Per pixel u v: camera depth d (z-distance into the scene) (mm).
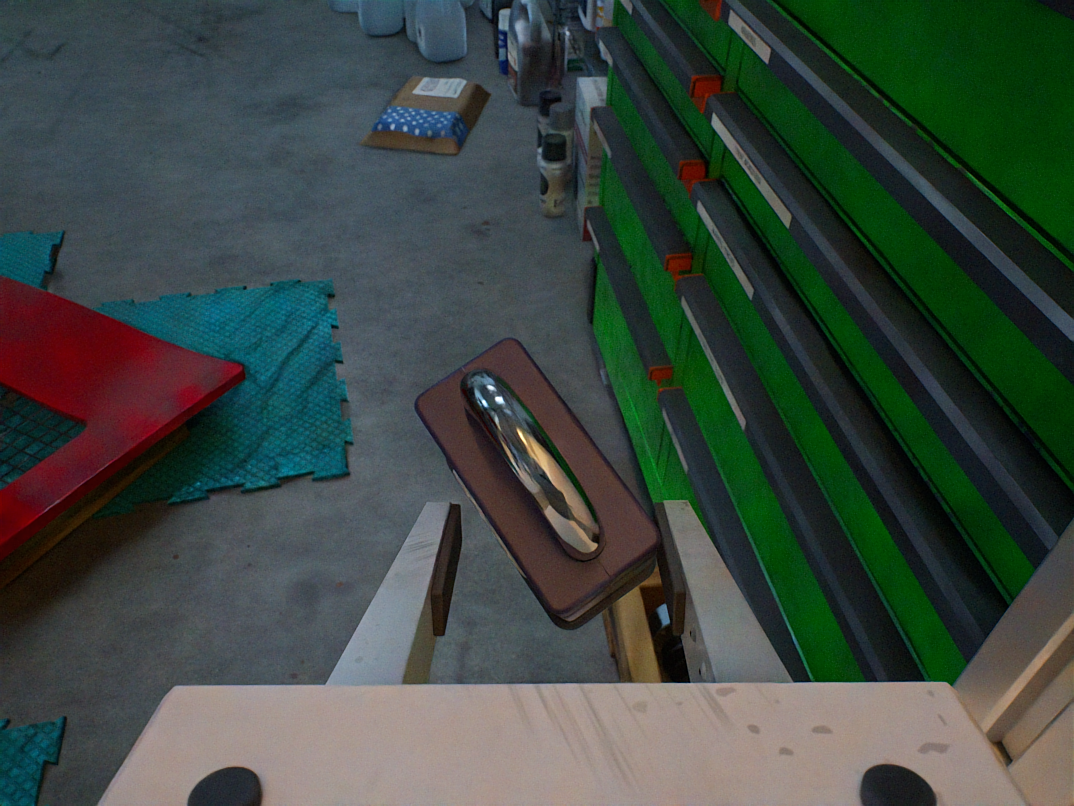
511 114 2557
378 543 1336
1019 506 390
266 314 1760
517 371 158
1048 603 189
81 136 2372
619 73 1010
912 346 473
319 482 1429
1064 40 372
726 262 801
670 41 828
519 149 2383
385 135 2370
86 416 1413
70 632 1204
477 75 2779
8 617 1219
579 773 75
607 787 73
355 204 2129
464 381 143
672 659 1107
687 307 839
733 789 73
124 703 1126
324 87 2673
